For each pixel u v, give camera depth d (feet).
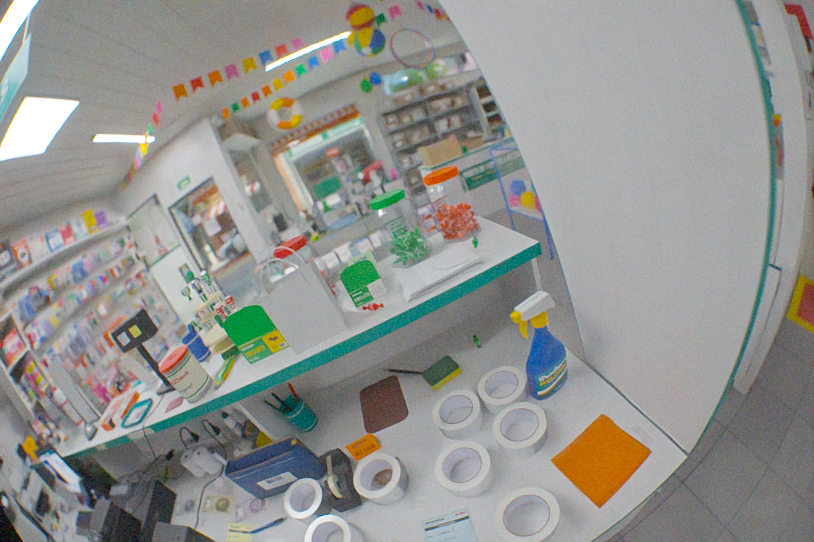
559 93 0.878
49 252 4.162
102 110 3.837
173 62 4.681
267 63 8.430
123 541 0.773
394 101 16.377
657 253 0.865
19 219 2.783
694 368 0.864
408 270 2.300
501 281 3.088
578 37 0.630
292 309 1.840
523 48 0.866
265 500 1.828
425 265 2.274
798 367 1.738
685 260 0.738
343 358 2.997
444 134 18.190
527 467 1.564
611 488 1.155
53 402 1.544
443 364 2.614
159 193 9.789
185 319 11.975
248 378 1.880
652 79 0.511
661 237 0.809
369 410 2.534
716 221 0.547
